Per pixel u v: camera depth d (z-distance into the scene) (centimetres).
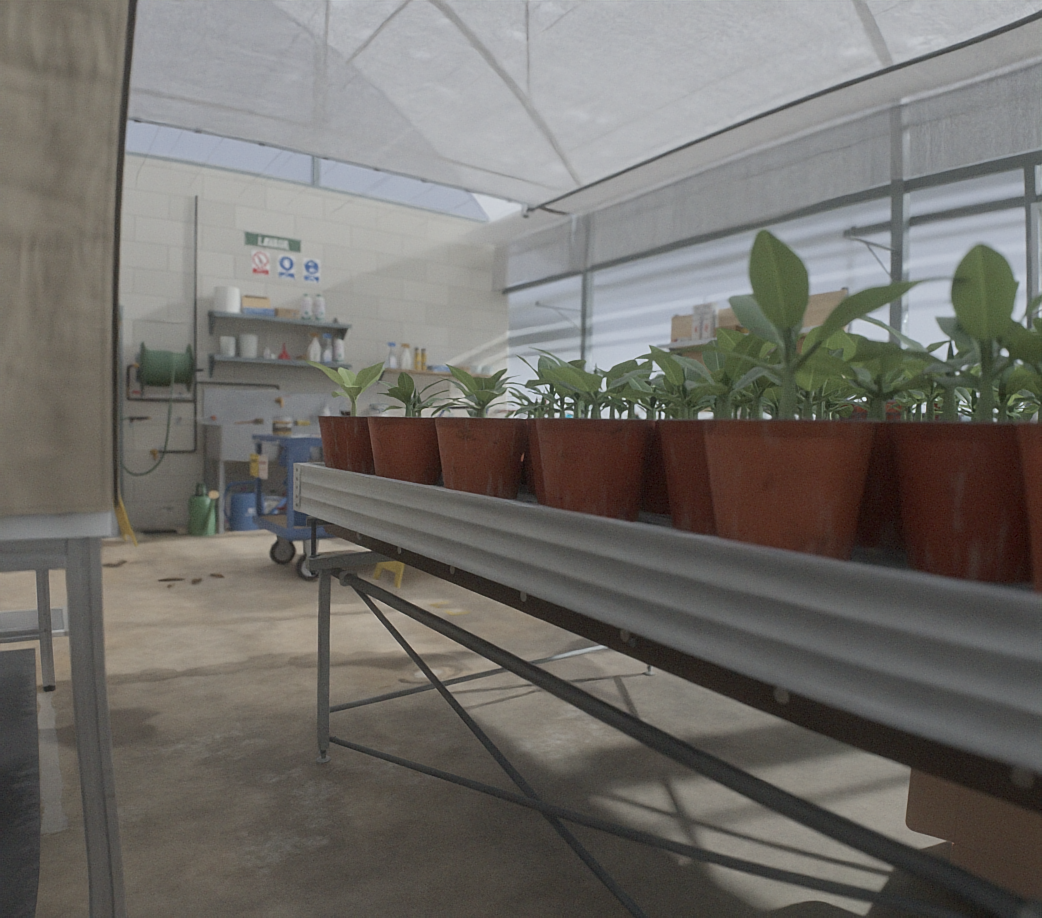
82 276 81.8
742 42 340.5
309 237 637.1
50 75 78.6
